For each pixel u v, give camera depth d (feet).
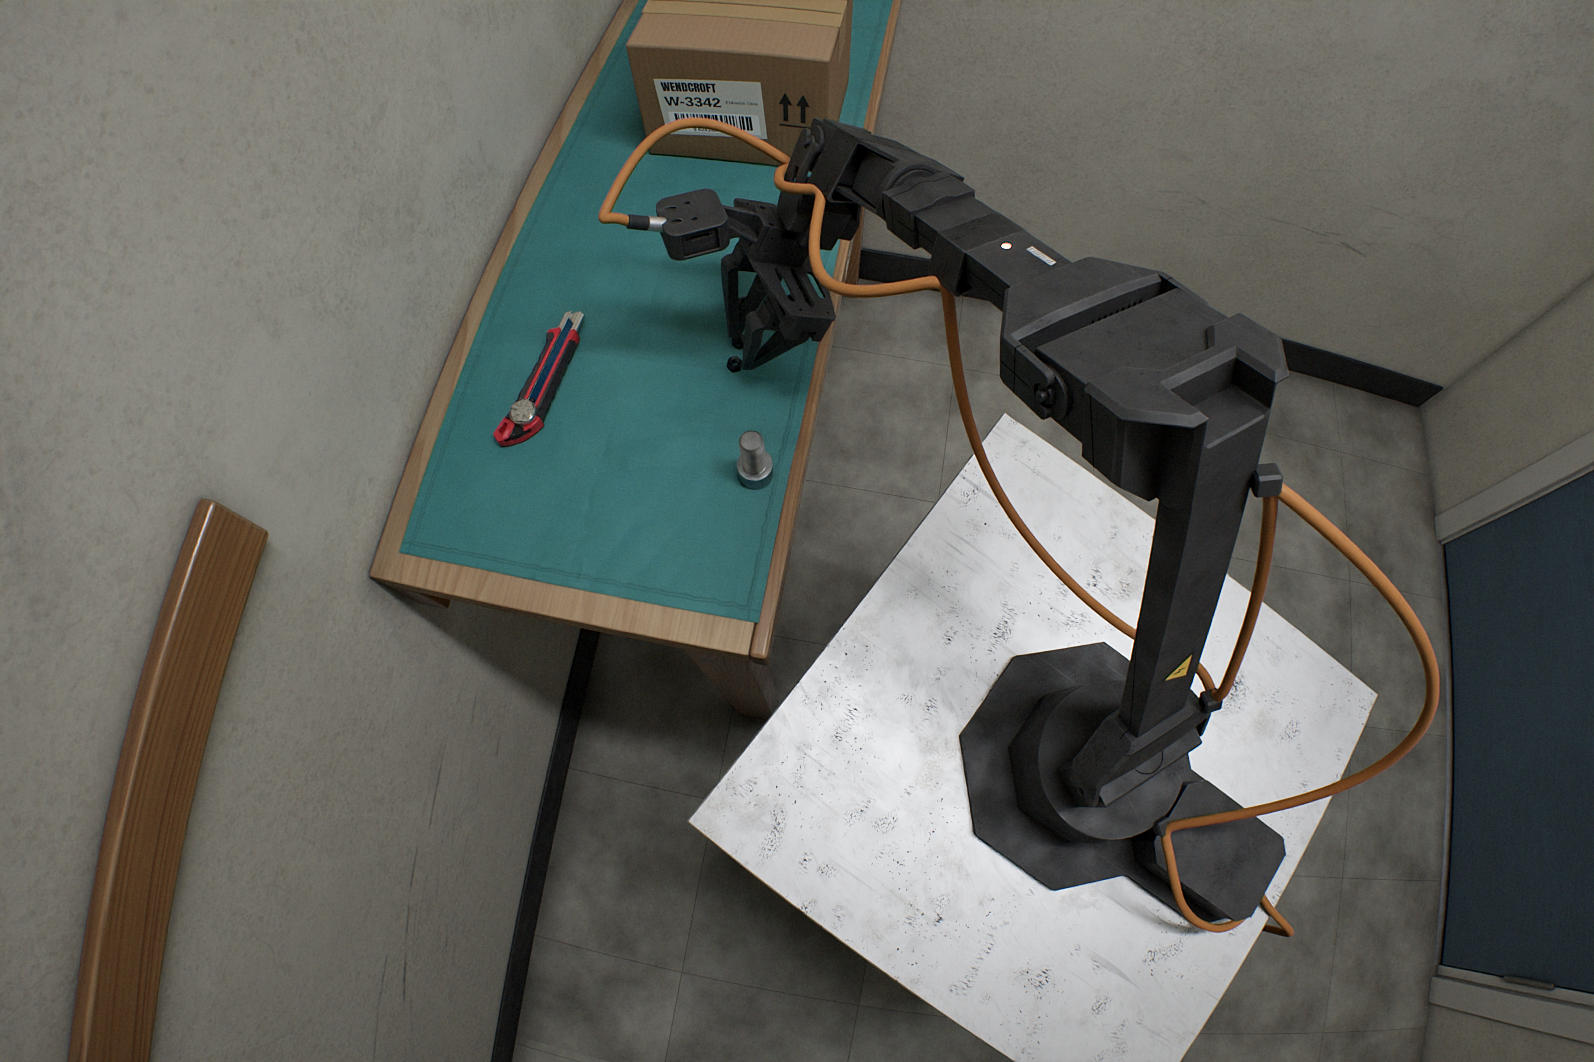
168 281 1.167
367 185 1.707
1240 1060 3.665
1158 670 1.308
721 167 2.545
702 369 2.281
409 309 2.044
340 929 2.053
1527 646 3.705
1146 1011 1.836
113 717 1.175
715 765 4.248
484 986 3.281
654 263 2.406
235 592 1.459
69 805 1.059
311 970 1.890
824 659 2.154
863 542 4.670
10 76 0.716
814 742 2.081
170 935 1.322
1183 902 1.741
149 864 1.217
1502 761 3.729
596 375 2.275
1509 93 2.555
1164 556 1.126
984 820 1.987
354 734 2.096
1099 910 1.932
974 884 1.960
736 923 3.971
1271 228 3.935
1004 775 2.025
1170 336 1.026
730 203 2.490
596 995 3.822
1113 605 2.207
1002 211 4.393
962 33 3.259
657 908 3.989
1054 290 1.144
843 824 2.012
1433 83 2.693
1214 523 1.064
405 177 1.857
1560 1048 2.621
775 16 2.139
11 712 0.930
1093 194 4.085
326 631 1.907
